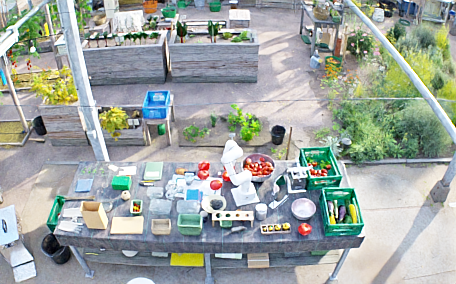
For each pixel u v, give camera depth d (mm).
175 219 2864
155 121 4475
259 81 5976
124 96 5646
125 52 5513
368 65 6550
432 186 4132
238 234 2757
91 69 5697
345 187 3123
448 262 3250
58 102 4383
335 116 5242
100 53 5502
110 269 3308
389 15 8912
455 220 3684
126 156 4569
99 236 2704
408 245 3478
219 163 3360
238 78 5878
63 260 3277
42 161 4474
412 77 1247
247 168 3210
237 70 5776
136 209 2900
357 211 2907
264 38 7344
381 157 4556
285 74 6174
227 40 5691
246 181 2893
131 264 3110
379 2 8849
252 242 2701
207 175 3147
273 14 8520
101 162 3355
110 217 2858
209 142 4757
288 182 2927
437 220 3709
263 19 8223
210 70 5774
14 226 3111
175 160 4519
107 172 3258
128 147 4702
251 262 3093
